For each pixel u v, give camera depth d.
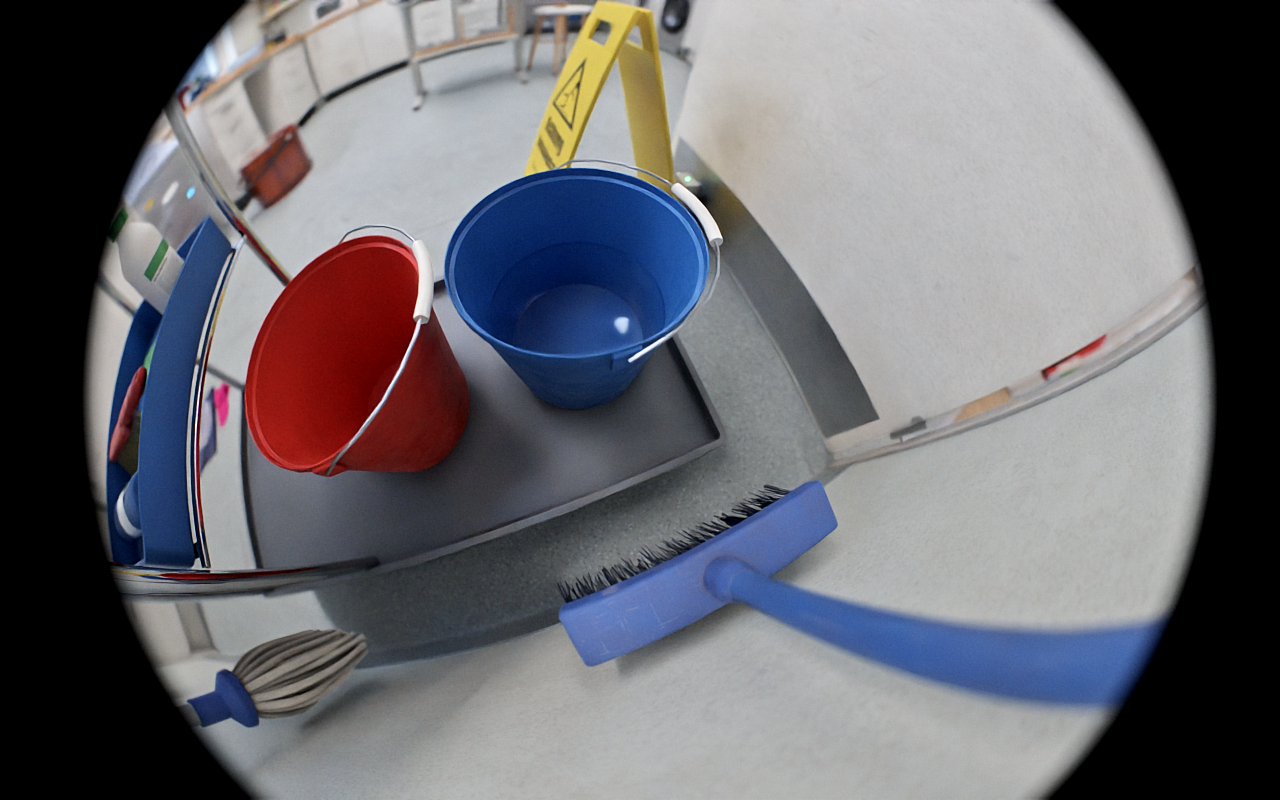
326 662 0.168
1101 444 0.078
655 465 0.496
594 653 0.202
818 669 0.142
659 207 0.366
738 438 0.695
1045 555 0.078
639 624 0.217
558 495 0.455
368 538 0.364
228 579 0.078
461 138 0.914
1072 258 0.128
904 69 0.202
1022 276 0.214
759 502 0.350
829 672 0.134
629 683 0.213
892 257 0.410
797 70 0.358
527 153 0.914
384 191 0.764
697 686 0.180
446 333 0.502
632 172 0.949
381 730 0.129
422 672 0.295
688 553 0.257
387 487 0.400
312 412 0.289
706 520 0.624
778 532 0.261
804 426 0.738
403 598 0.450
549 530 0.564
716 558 0.244
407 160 0.834
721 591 0.206
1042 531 0.094
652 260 0.433
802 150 0.465
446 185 0.807
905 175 0.318
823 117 0.383
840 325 0.573
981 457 0.252
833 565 0.273
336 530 0.350
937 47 0.130
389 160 0.826
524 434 0.475
